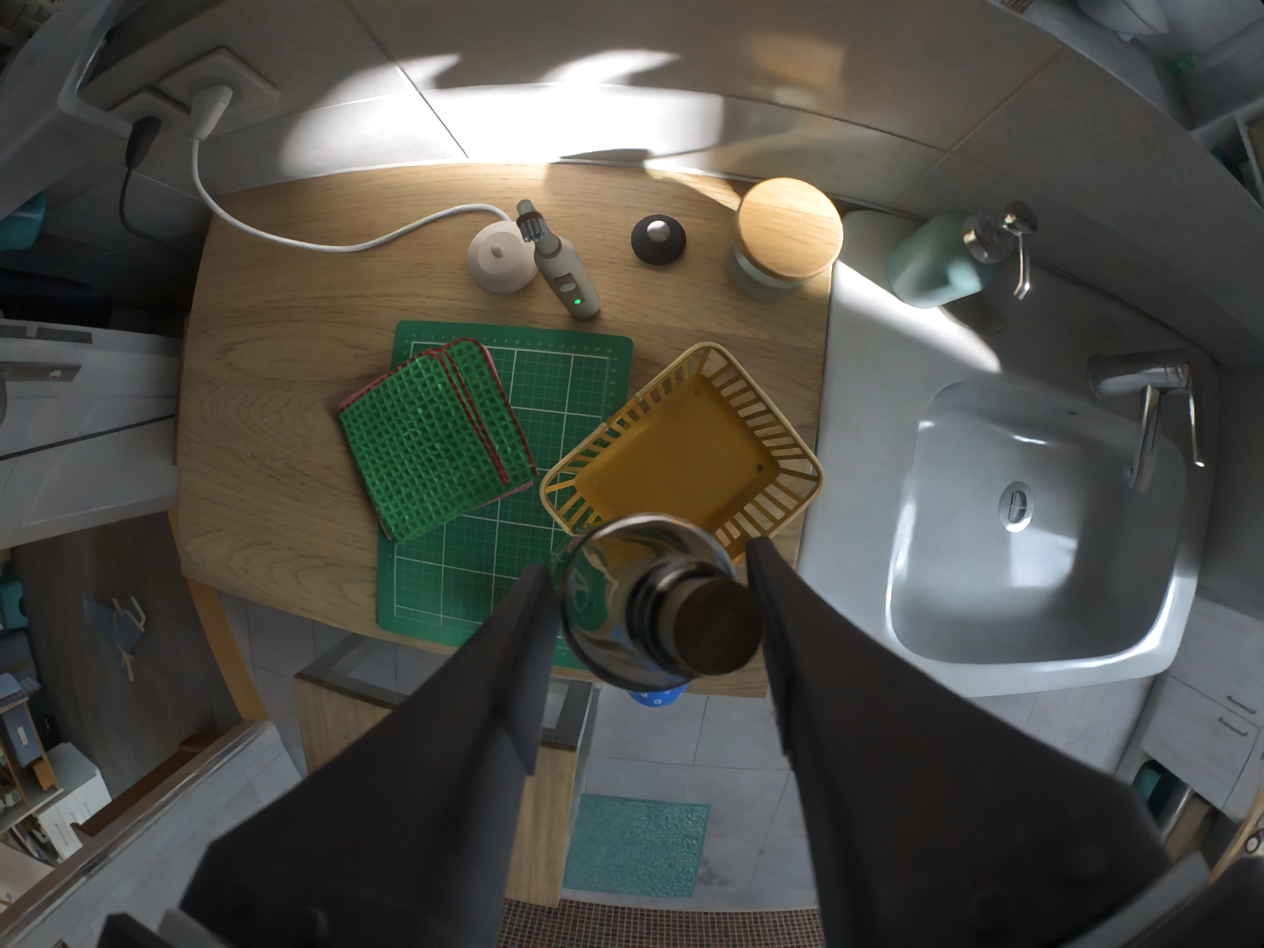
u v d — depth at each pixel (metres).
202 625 1.466
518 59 0.276
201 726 1.523
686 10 0.215
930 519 0.587
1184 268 0.272
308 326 0.463
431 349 0.446
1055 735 1.356
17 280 0.495
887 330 0.438
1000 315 0.429
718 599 0.079
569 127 0.375
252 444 0.478
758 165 0.403
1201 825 0.767
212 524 0.491
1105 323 0.419
